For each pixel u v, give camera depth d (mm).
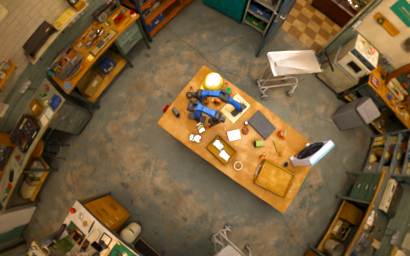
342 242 2262
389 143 2315
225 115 1938
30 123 1678
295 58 2012
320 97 2911
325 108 2874
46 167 2303
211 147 1866
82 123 2486
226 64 2945
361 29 1978
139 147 2623
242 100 1977
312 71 1990
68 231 1537
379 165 2241
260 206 2517
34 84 1807
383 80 2127
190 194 2521
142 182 2523
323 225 2466
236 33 3089
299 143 1913
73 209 1543
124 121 2690
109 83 2807
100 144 2602
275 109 2823
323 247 2234
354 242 1633
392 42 1724
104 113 2702
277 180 1816
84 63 1960
